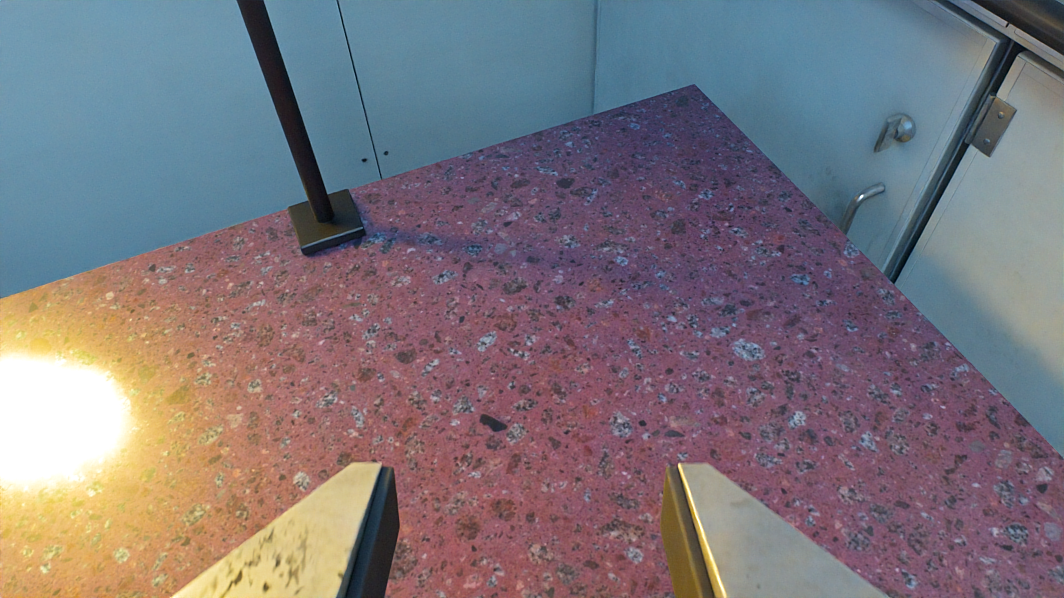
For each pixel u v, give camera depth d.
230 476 0.535
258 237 0.688
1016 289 0.676
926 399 0.548
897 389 0.555
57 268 1.200
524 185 0.716
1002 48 0.613
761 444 0.532
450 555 0.491
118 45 0.998
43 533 0.513
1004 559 0.472
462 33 1.216
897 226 0.785
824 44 0.787
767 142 0.940
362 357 0.596
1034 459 0.514
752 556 0.096
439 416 0.559
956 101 0.663
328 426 0.558
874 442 0.528
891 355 0.574
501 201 0.703
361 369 0.589
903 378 0.561
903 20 0.684
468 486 0.522
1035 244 0.641
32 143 1.040
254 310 0.633
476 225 0.684
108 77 1.022
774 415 0.546
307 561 0.095
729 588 0.090
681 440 0.537
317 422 0.560
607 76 1.285
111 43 0.992
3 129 1.010
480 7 1.196
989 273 0.698
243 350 0.606
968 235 0.704
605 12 1.208
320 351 0.602
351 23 1.121
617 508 0.507
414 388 0.576
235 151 1.190
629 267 0.644
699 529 0.102
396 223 0.691
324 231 0.672
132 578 0.491
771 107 0.908
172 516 0.517
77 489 0.534
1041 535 0.480
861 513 0.496
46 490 0.534
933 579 0.466
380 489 0.112
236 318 0.628
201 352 0.607
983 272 0.704
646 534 0.494
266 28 0.529
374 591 0.102
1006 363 0.717
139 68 1.032
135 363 0.603
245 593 0.090
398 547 0.496
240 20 1.046
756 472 0.518
